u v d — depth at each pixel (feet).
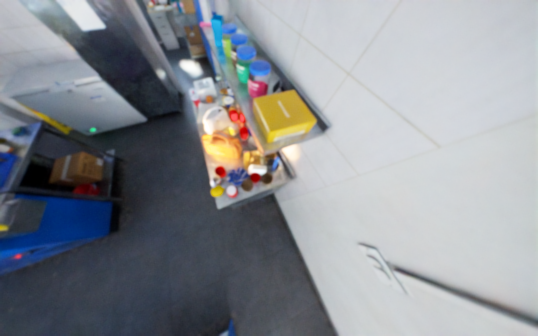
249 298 4.202
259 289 4.306
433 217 0.948
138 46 4.695
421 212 1.004
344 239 2.014
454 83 0.693
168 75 7.551
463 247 0.856
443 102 0.745
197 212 5.389
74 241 3.852
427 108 0.808
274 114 1.467
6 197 2.847
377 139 1.128
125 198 5.620
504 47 0.554
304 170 2.483
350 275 2.176
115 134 7.219
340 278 2.527
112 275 4.431
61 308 4.053
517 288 0.715
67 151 6.680
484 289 0.829
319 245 2.941
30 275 4.409
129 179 6.019
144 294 4.220
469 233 0.812
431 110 0.796
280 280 4.417
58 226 3.474
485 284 0.818
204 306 4.106
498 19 0.548
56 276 4.404
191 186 5.897
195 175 6.145
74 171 4.613
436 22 0.684
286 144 1.551
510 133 0.600
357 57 1.070
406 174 1.016
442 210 0.892
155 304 4.116
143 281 4.368
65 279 4.371
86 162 4.998
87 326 3.883
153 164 6.389
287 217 4.745
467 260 0.858
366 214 1.485
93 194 4.894
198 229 5.101
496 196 0.684
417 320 1.321
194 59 10.976
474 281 0.859
